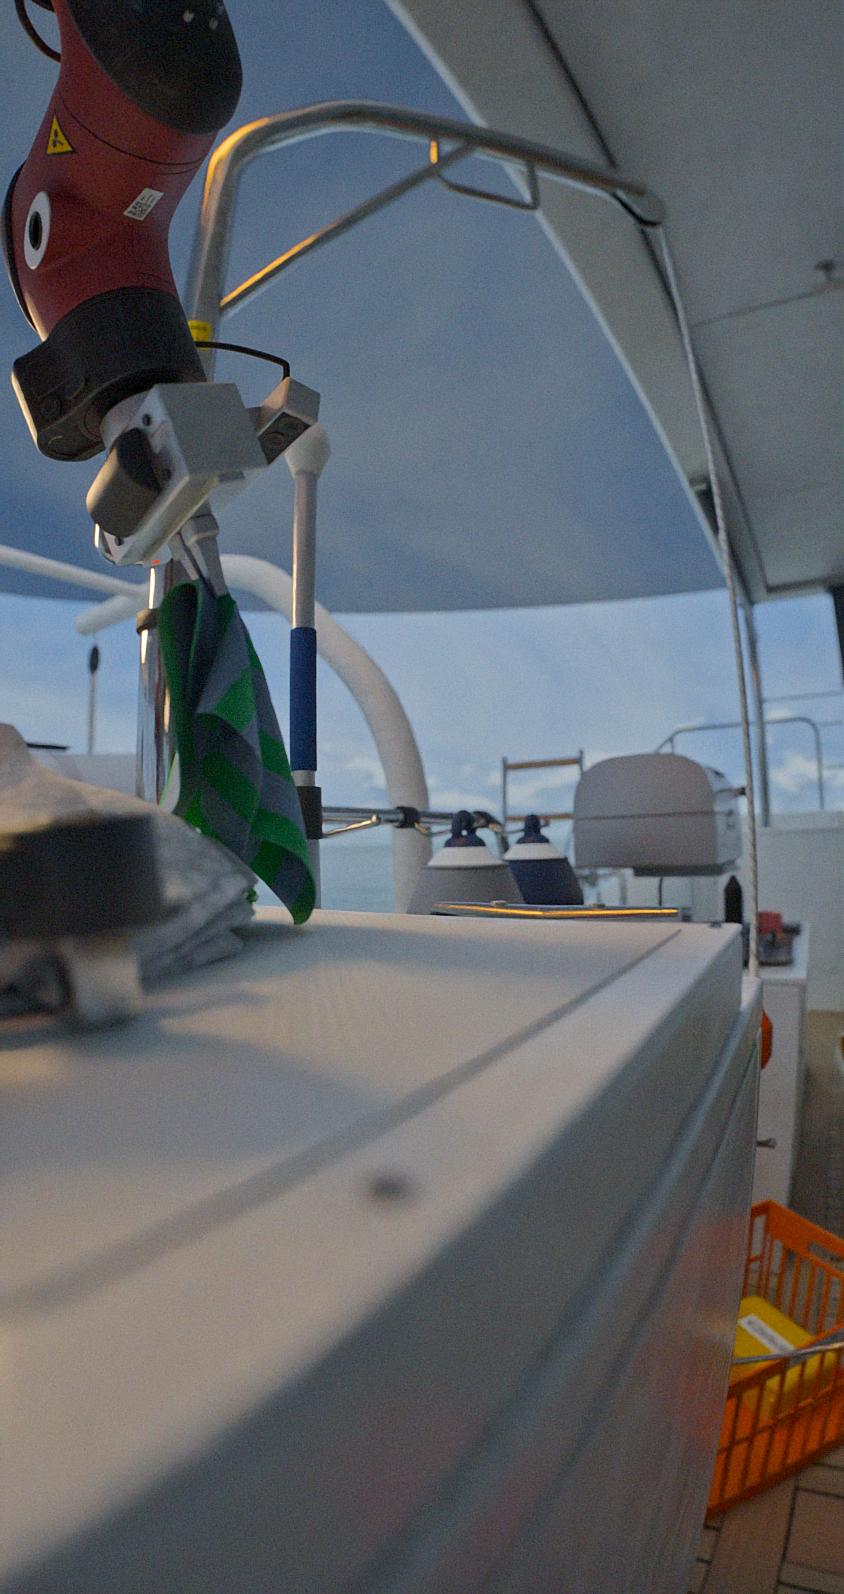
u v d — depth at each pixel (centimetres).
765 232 101.1
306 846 33.7
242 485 32.1
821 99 69.9
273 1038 14.5
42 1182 7.3
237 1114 10.1
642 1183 13.9
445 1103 10.9
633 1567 14.4
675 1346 16.6
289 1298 5.6
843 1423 64.5
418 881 95.1
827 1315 88.6
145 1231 6.4
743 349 138.0
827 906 281.0
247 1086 11.4
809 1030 252.0
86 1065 12.0
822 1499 53.5
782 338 132.0
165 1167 8.1
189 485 29.0
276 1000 18.2
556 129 80.5
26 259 26.1
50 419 29.4
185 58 18.5
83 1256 5.8
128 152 21.9
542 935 29.8
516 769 281.2
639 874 146.8
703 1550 50.3
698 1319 20.1
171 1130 9.3
